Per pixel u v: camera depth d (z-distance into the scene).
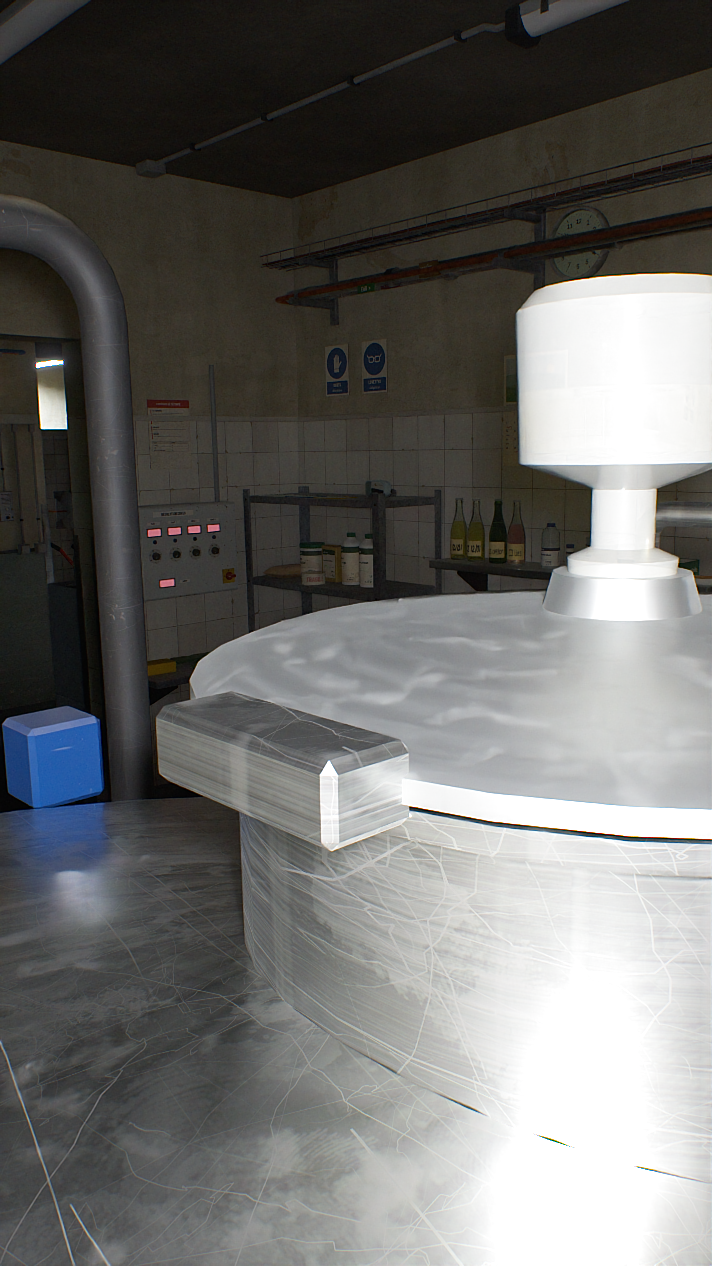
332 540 4.697
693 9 2.657
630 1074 0.255
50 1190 0.247
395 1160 0.255
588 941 0.252
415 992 0.277
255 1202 0.241
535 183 3.603
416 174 4.013
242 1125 0.267
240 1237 0.231
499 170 3.712
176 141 3.713
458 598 0.462
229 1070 0.291
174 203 4.184
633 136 3.297
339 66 3.012
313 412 4.679
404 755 0.249
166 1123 0.269
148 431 4.225
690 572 0.372
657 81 3.182
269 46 2.853
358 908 0.287
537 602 0.399
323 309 4.531
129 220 4.054
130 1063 0.298
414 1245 0.230
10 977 0.366
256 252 4.496
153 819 0.626
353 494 4.495
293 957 0.317
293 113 3.426
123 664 0.734
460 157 3.838
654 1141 0.258
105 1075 0.292
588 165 3.435
